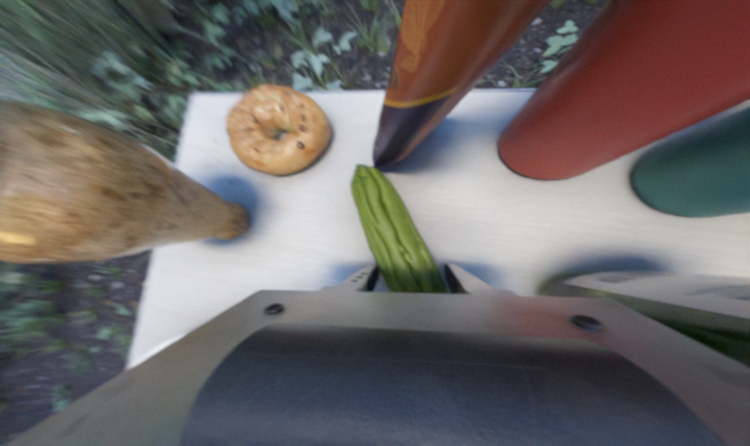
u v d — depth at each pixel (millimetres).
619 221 139
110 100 985
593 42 74
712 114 78
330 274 165
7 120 66
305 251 169
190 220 118
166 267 187
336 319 63
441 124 160
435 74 54
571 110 91
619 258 137
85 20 988
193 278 183
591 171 143
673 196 121
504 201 150
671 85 66
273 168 157
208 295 179
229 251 179
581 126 93
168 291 185
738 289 70
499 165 152
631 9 62
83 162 74
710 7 51
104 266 1186
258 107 156
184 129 196
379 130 102
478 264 150
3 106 69
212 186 186
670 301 76
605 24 70
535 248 145
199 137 192
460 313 63
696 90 66
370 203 128
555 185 146
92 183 75
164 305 185
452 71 52
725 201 107
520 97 153
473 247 151
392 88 69
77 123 78
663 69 64
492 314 62
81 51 980
